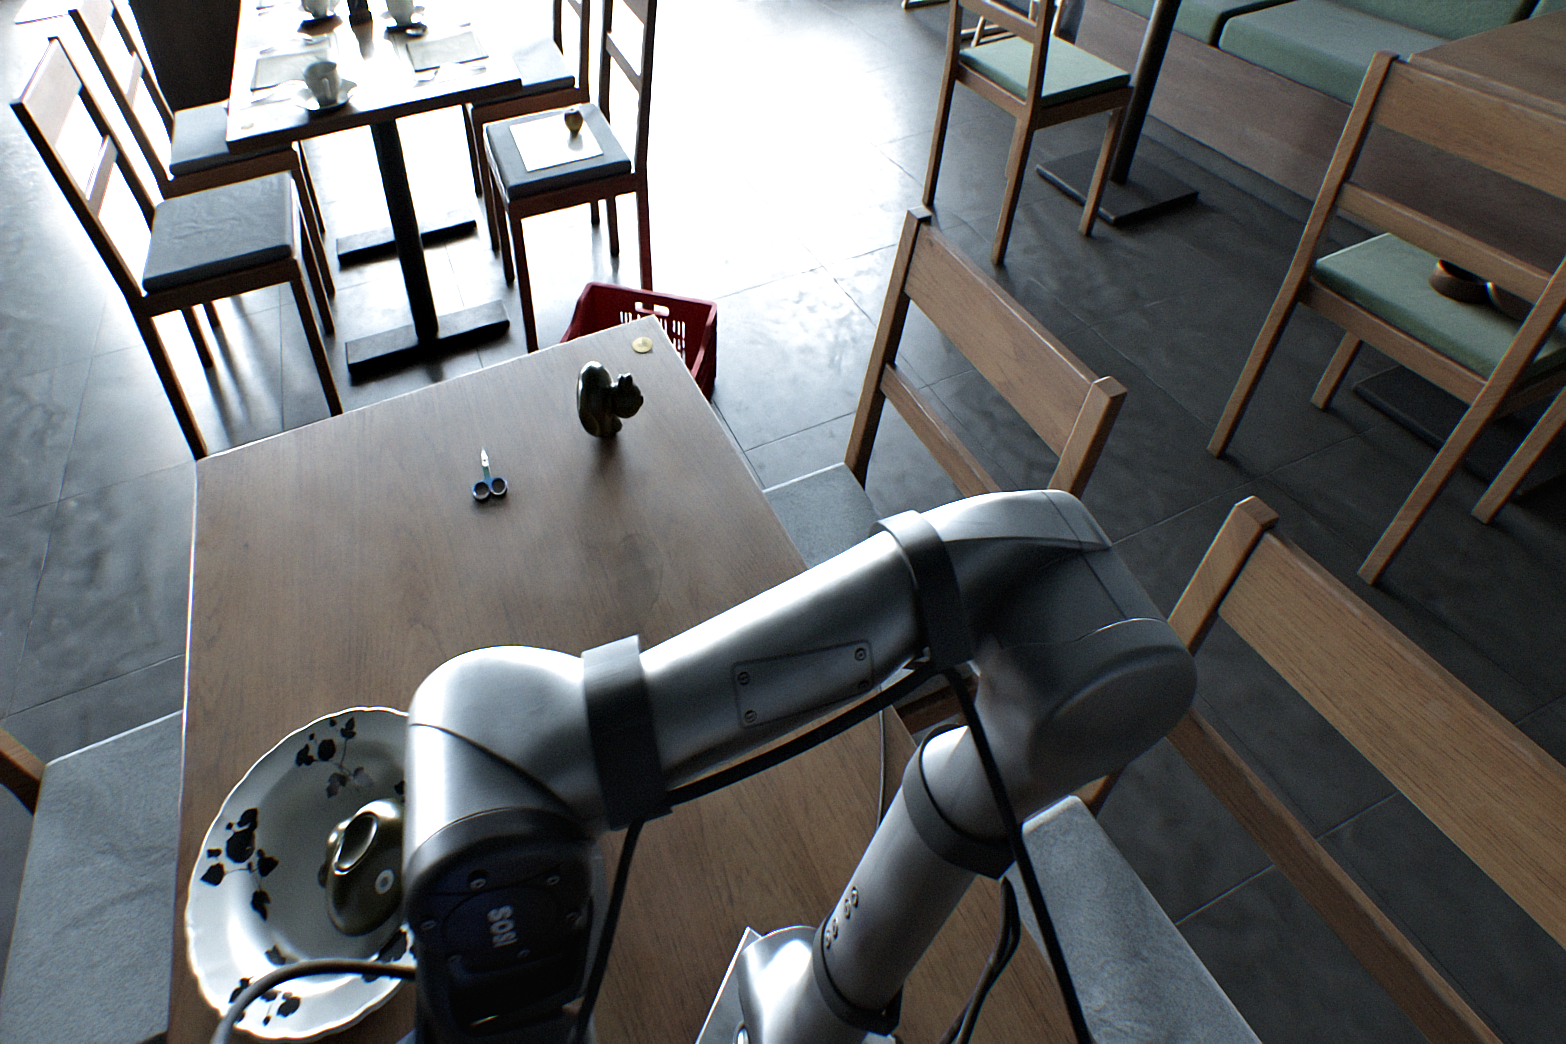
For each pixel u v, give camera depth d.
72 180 1.830
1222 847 1.452
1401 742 0.719
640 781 0.268
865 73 3.851
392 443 1.121
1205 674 1.680
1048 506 0.305
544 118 2.515
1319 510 1.954
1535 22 1.892
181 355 2.610
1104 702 0.273
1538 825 0.643
